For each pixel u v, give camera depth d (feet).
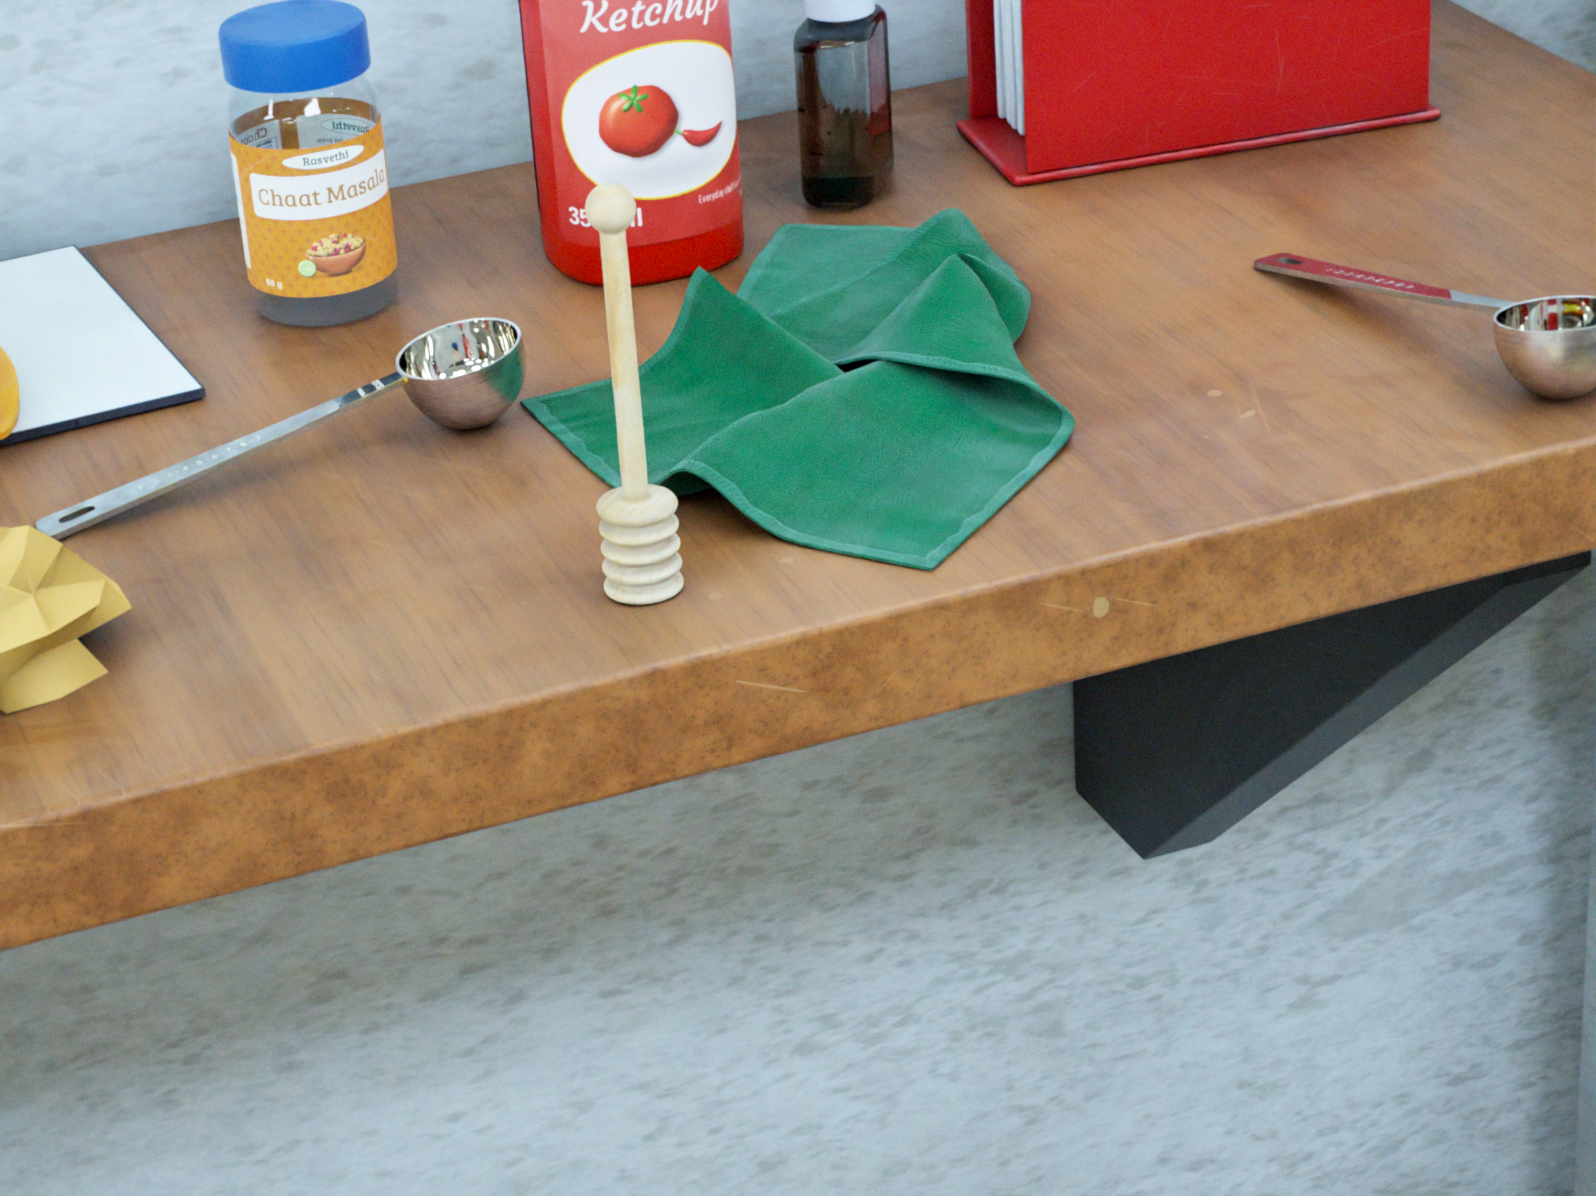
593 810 4.371
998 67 3.921
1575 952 5.091
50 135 3.773
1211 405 3.297
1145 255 3.626
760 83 4.059
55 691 2.925
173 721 2.878
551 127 3.584
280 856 2.855
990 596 3.011
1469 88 4.003
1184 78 3.810
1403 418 3.247
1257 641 4.020
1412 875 4.915
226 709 2.891
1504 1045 5.112
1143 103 3.809
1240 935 4.842
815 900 4.552
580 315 3.574
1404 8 3.847
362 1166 4.456
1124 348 3.423
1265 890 4.827
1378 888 4.901
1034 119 3.782
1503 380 3.308
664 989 4.519
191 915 4.219
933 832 4.578
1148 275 3.579
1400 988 4.992
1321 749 4.073
